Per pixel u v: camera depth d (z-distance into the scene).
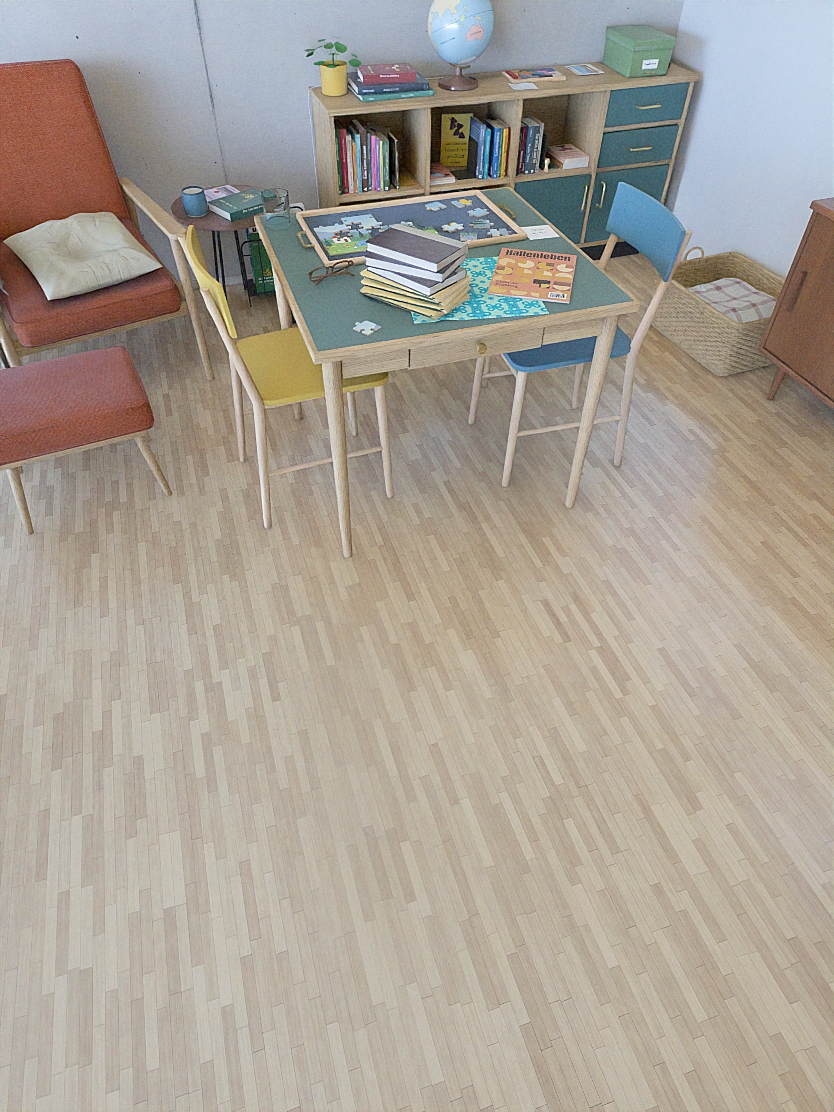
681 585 2.125
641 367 2.965
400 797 1.663
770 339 2.661
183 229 2.480
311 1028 1.352
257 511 2.346
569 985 1.402
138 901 1.506
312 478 2.464
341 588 2.112
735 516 2.335
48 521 2.309
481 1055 1.324
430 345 1.730
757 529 2.293
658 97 3.159
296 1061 1.317
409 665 1.921
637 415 2.728
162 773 1.704
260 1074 1.304
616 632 2.002
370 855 1.571
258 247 3.129
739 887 1.530
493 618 2.035
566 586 2.121
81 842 1.592
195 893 1.517
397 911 1.492
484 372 2.814
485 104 3.265
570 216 3.409
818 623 2.027
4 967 1.424
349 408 2.544
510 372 2.560
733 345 2.801
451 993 1.391
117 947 1.447
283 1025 1.355
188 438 2.619
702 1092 1.290
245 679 1.889
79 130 2.654
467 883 1.531
